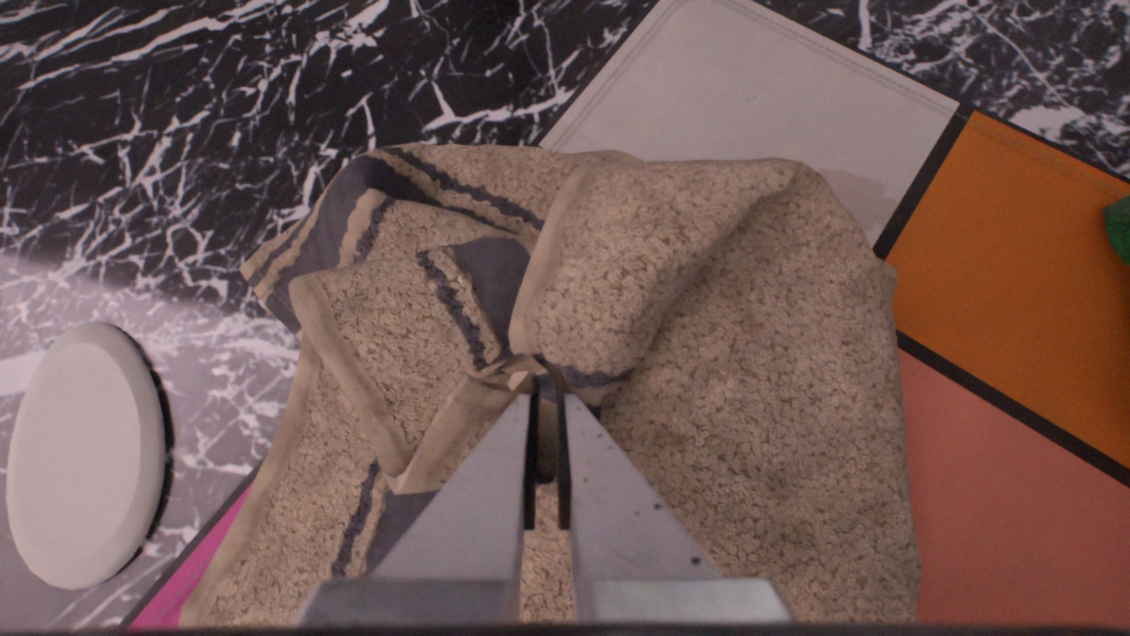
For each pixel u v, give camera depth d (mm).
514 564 52
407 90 173
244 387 144
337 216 132
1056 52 168
